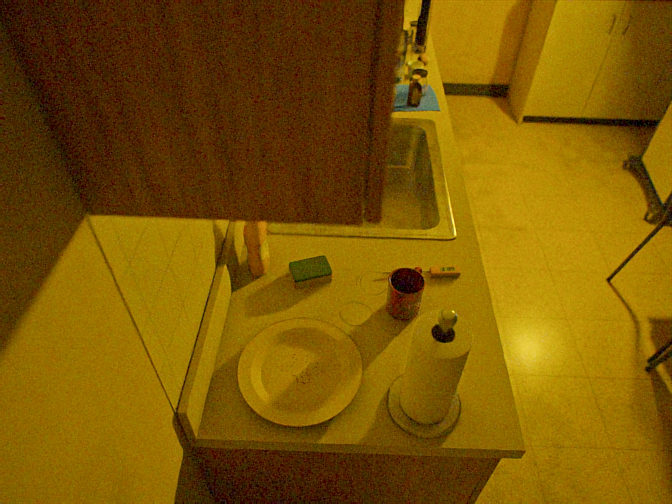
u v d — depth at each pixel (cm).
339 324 113.8
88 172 51.0
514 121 354.4
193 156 49.3
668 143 279.4
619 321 231.7
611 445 189.8
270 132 47.2
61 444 51.9
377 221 55.0
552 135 342.7
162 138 48.0
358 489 110.3
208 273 105.2
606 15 295.8
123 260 64.5
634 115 340.7
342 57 42.0
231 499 116.8
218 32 40.8
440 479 105.1
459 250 131.7
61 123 47.1
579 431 193.5
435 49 354.8
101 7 39.6
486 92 376.3
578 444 189.8
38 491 48.2
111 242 61.0
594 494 177.1
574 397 203.7
